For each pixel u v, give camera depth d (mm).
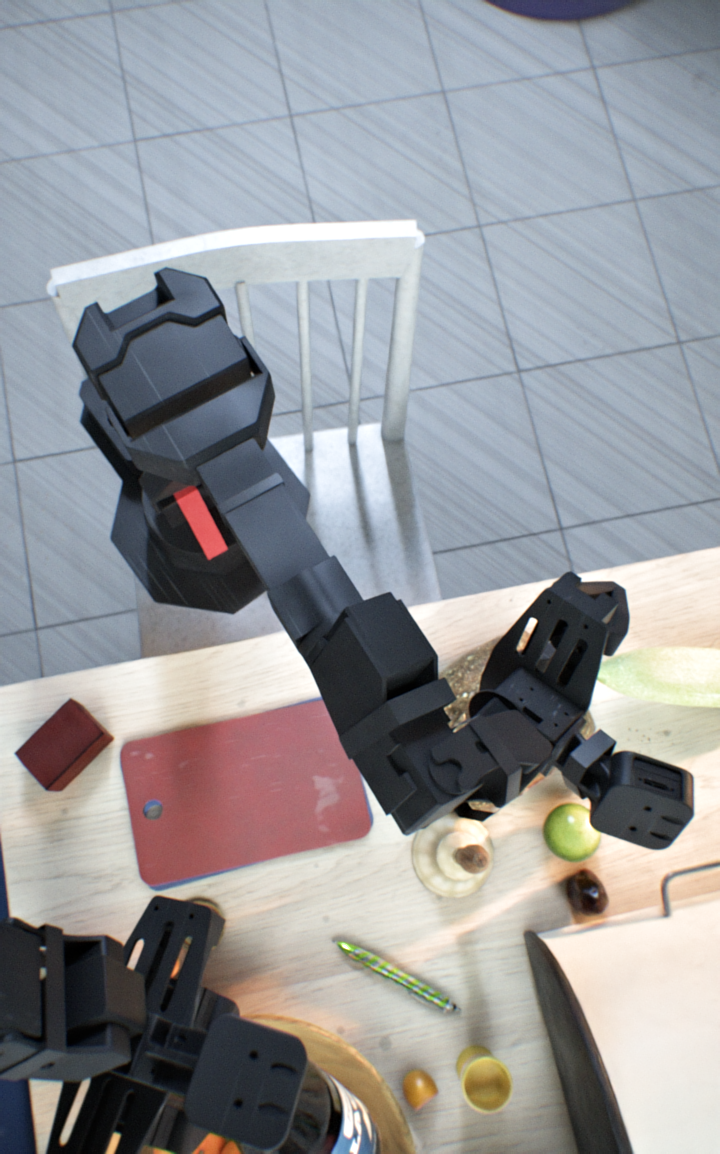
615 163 2021
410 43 2084
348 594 545
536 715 548
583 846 919
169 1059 438
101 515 1817
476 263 1959
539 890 959
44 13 2087
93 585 1785
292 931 946
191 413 592
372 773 520
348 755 534
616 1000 816
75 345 603
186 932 514
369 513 1349
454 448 1862
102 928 943
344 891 956
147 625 1306
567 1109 909
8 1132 1155
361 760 526
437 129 2034
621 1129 746
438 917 951
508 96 2056
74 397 1873
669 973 832
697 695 937
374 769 518
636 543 1822
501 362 1907
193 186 1990
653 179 2013
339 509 1350
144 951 518
